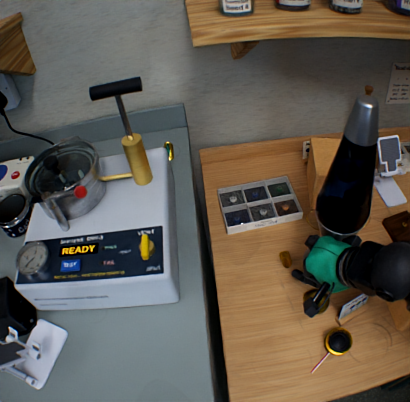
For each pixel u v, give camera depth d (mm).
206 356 429
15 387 405
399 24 419
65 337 459
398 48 669
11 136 782
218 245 696
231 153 846
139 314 484
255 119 818
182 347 442
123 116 452
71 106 745
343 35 423
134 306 494
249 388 491
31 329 468
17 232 600
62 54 645
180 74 715
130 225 485
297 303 585
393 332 506
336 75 732
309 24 414
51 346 449
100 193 521
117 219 496
